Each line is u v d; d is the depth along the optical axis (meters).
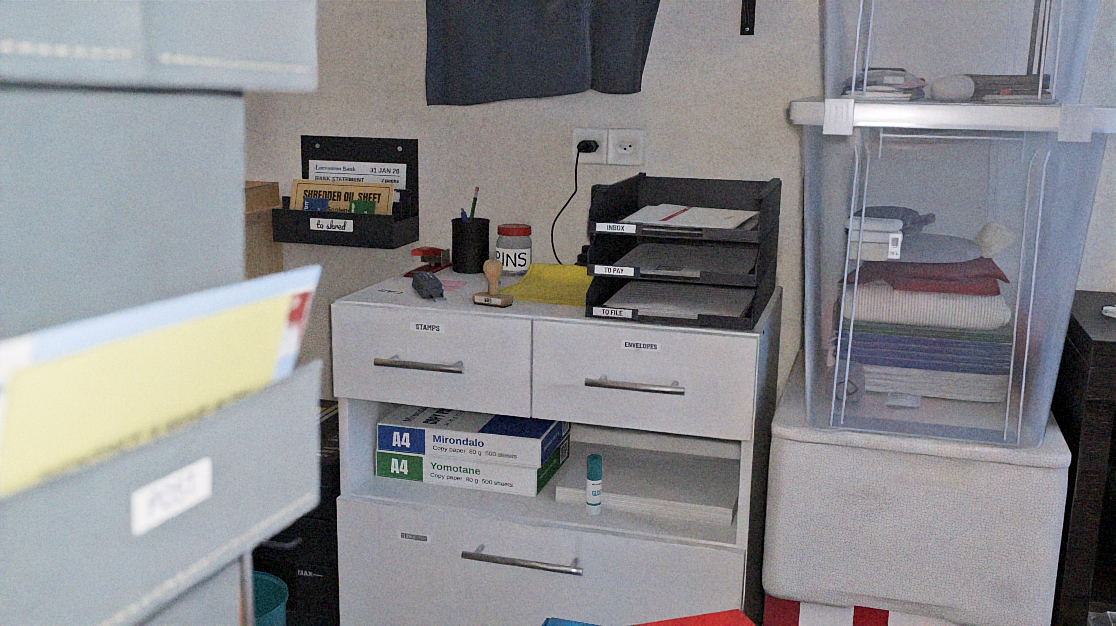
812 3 1.877
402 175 2.147
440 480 1.899
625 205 1.870
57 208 0.381
